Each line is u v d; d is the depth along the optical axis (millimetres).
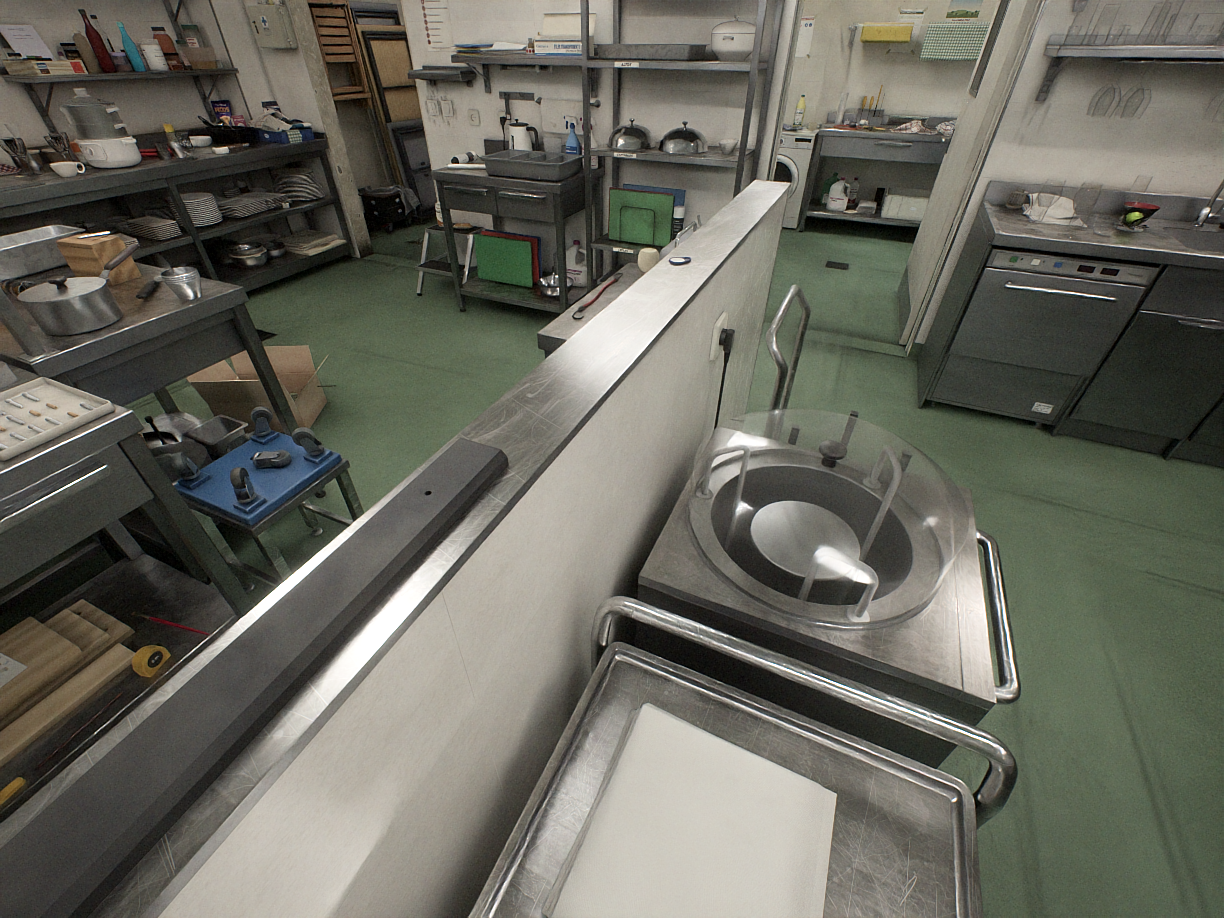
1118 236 2224
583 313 1556
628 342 738
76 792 280
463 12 3213
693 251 1057
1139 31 2177
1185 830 1311
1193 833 1306
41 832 266
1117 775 1408
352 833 402
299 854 353
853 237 5258
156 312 1552
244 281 3868
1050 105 2403
